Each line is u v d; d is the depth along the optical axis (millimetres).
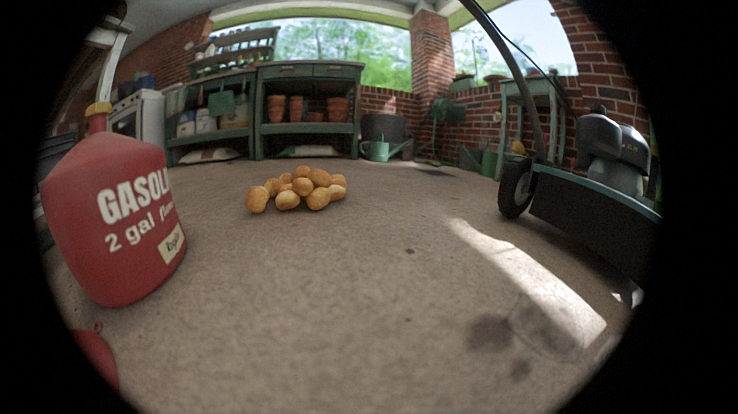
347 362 89
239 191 488
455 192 562
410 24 1440
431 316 129
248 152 1740
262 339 100
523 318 91
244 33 1012
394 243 260
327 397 57
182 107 933
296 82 1167
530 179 264
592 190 104
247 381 57
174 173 857
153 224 120
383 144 1238
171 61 992
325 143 1847
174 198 399
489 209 405
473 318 115
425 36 1277
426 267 202
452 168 1277
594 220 97
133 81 558
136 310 64
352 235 282
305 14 1525
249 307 131
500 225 308
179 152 1416
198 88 958
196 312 104
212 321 102
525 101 188
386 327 122
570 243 184
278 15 1441
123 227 76
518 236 254
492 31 123
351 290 169
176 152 1362
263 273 182
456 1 730
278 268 194
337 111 1230
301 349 97
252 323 114
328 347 102
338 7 1253
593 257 107
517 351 58
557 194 191
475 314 119
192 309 105
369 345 105
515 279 150
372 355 95
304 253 229
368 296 160
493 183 803
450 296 150
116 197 69
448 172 1028
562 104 372
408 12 1252
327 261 215
